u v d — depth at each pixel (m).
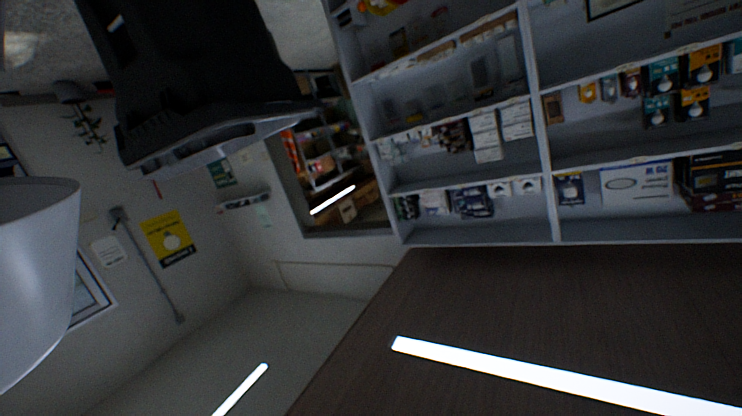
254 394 2.172
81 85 2.716
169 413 2.274
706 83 1.003
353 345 1.439
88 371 2.677
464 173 1.788
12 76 2.196
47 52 2.053
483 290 1.510
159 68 1.131
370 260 2.588
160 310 3.184
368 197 5.446
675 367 0.889
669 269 1.247
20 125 2.501
